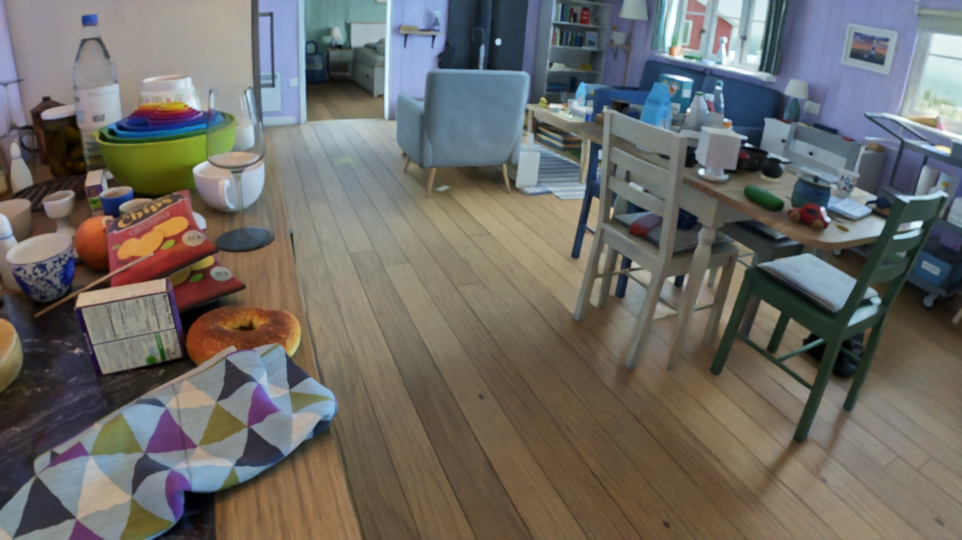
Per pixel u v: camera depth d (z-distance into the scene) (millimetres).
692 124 2264
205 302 493
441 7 5407
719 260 1915
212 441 353
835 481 1420
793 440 1601
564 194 3756
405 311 2223
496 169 4141
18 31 896
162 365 429
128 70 1041
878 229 1410
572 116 4109
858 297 1359
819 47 3522
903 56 2892
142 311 403
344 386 1761
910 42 2823
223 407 380
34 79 953
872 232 1377
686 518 1326
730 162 1610
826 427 1654
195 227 497
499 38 5490
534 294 2430
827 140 2102
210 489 307
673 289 2560
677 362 2003
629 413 1724
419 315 2203
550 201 3617
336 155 4338
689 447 1581
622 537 1272
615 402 1774
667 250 1746
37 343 428
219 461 323
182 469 304
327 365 1855
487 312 2261
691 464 1514
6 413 342
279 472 346
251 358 419
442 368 1893
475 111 3301
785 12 3608
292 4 4828
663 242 1746
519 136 3532
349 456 1479
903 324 2346
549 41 5740
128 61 1033
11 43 899
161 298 408
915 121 2824
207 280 503
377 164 4157
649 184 1955
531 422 1666
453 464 1484
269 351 432
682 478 1462
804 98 3602
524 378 1870
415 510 1326
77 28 951
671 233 1719
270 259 636
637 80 5665
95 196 650
